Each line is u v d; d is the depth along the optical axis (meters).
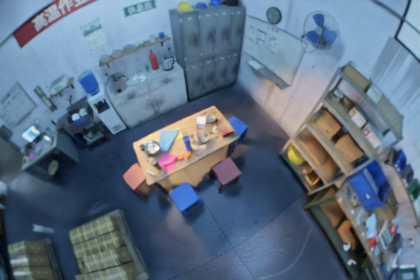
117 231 1.632
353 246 1.205
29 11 0.645
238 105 3.099
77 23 1.285
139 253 1.643
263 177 2.264
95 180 2.262
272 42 1.997
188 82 2.719
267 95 2.750
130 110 2.481
